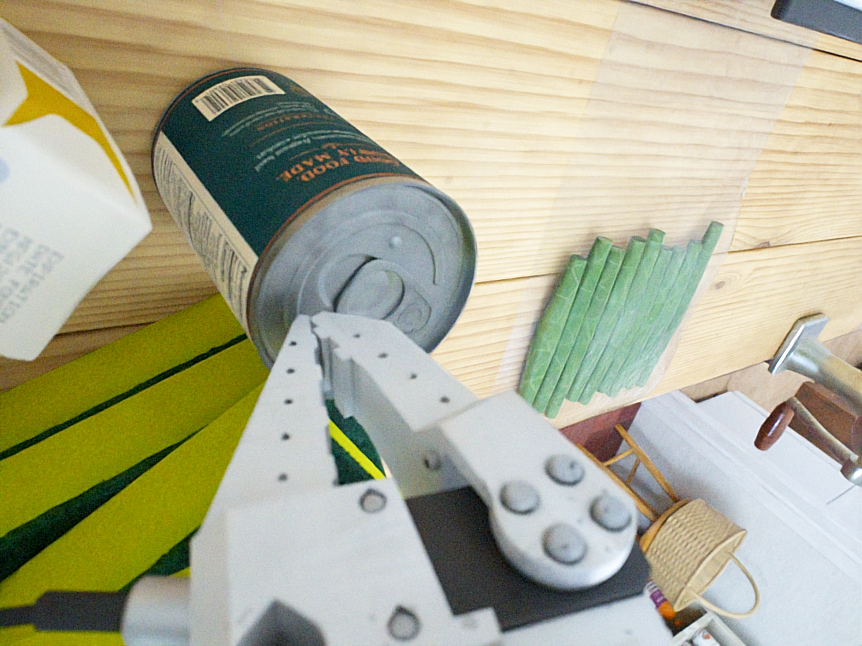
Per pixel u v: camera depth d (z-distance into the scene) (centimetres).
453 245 17.8
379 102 25.2
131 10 18.8
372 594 8.8
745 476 245.4
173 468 19.0
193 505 17.9
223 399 21.2
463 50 26.0
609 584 9.6
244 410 19.5
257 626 8.5
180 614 9.7
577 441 266.2
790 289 61.4
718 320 55.9
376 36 23.6
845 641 224.9
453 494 10.7
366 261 16.5
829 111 46.1
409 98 25.8
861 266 69.5
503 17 26.2
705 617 250.3
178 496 18.3
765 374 357.1
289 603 8.6
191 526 17.5
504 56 27.3
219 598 8.7
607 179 36.0
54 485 19.5
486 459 10.3
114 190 11.7
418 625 8.6
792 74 40.6
